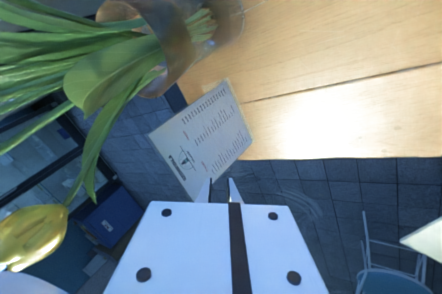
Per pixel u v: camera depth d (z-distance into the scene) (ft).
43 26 0.559
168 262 0.319
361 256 6.490
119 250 12.054
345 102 1.112
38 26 0.553
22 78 0.652
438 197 4.315
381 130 1.112
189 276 0.300
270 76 1.214
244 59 1.225
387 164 4.394
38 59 0.634
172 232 0.376
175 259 0.325
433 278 5.686
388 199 4.875
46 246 0.471
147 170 9.777
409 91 0.958
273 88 1.249
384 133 1.114
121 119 8.162
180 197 9.874
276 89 1.245
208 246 0.352
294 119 1.307
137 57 0.644
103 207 11.513
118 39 0.772
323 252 7.271
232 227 0.392
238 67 1.272
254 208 0.452
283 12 1.000
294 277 0.301
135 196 12.632
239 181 7.065
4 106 0.492
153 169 9.439
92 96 0.457
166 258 0.326
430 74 0.890
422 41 0.842
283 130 1.392
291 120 1.321
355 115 1.127
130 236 12.576
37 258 0.468
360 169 4.747
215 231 0.384
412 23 0.825
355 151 1.248
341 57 1.000
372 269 4.432
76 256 12.200
